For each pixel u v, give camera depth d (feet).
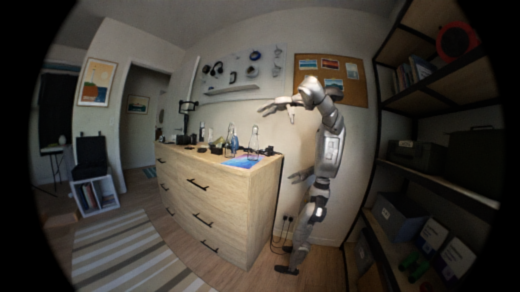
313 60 2.552
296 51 2.728
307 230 1.591
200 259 1.895
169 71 4.489
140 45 2.213
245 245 1.613
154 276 0.793
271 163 2.116
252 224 1.750
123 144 4.590
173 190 2.399
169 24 2.367
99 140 1.630
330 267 1.853
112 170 2.331
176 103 4.292
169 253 1.638
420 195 1.095
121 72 1.966
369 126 2.240
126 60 1.937
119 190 2.564
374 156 2.176
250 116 3.413
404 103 1.322
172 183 2.369
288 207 3.184
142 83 5.108
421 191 1.097
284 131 3.084
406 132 1.743
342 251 2.330
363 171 2.368
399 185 1.876
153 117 6.920
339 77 2.367
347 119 2.461
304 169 2.809
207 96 3.955
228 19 3.125
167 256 1.517
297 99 1.603
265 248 2.760
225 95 3.621
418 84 0.619
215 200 1.732
